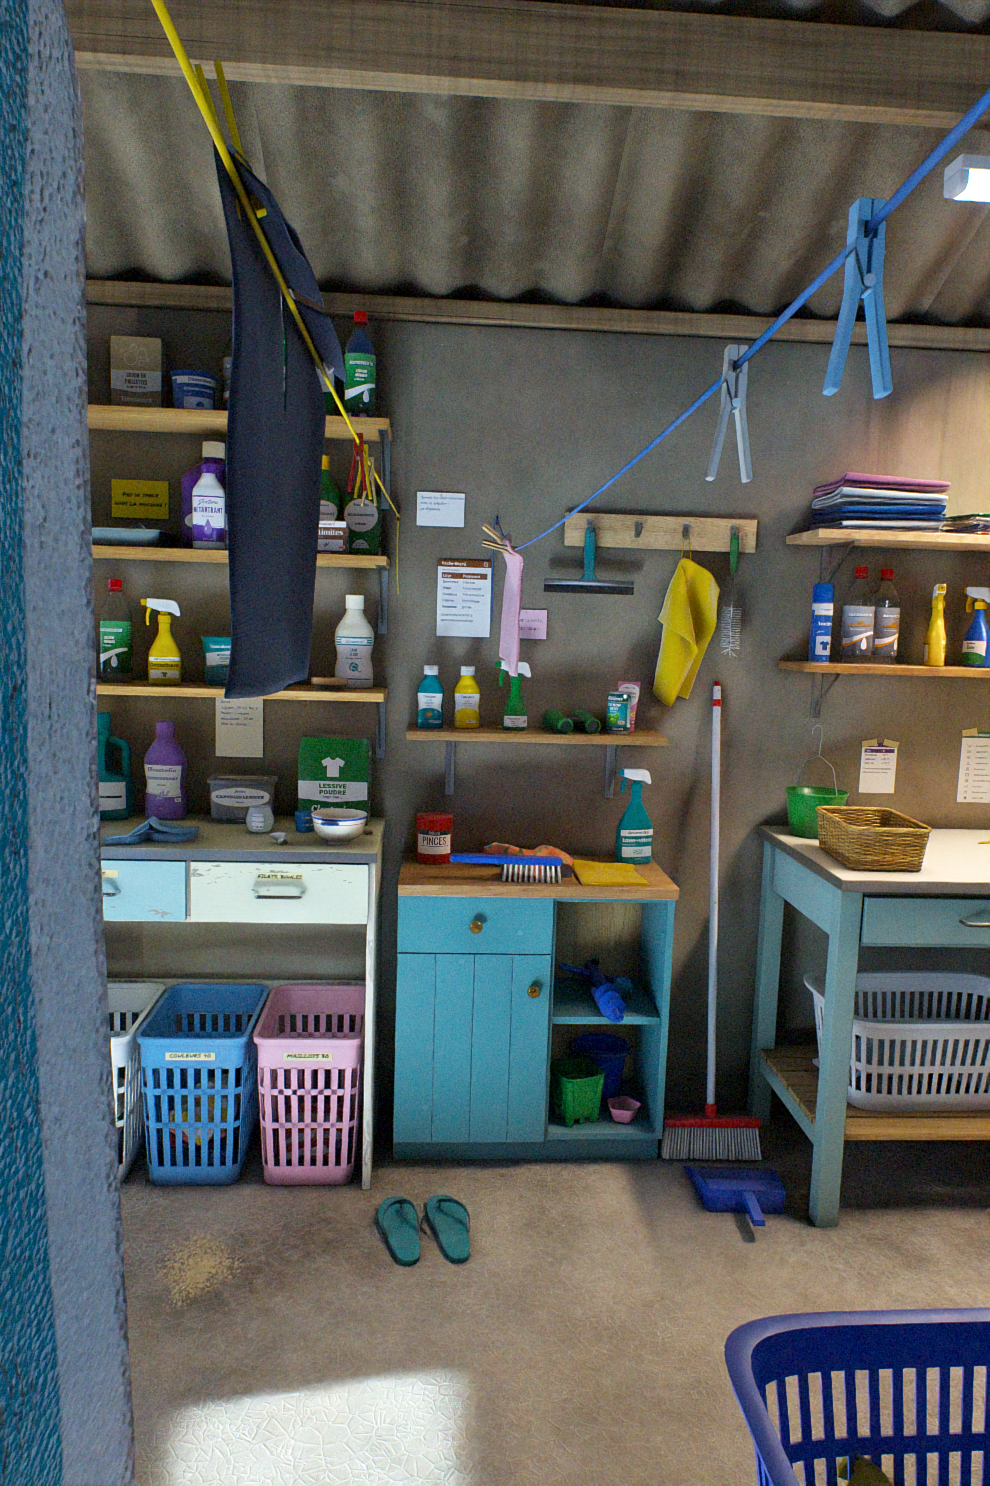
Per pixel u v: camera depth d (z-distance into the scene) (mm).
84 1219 287
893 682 3036
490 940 2693
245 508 588
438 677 2948
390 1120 3037
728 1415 1944
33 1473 271
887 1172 2838
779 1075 2890
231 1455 1813
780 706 3023
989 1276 2392
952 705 3057
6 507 245
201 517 2650
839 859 2595
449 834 2871
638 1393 1992
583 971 2972
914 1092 2673
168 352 2792
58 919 271
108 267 2728
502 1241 2464
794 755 3045
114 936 2981
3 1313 258
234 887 2527
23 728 256
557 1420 1918
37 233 253
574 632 2958
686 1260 2414
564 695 2978
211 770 2940
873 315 413
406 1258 2364
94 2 1994
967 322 2971
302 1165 2711
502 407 2867
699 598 2949
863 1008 3158
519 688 2860
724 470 2928
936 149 352
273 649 685
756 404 2911
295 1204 2590
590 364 2868
